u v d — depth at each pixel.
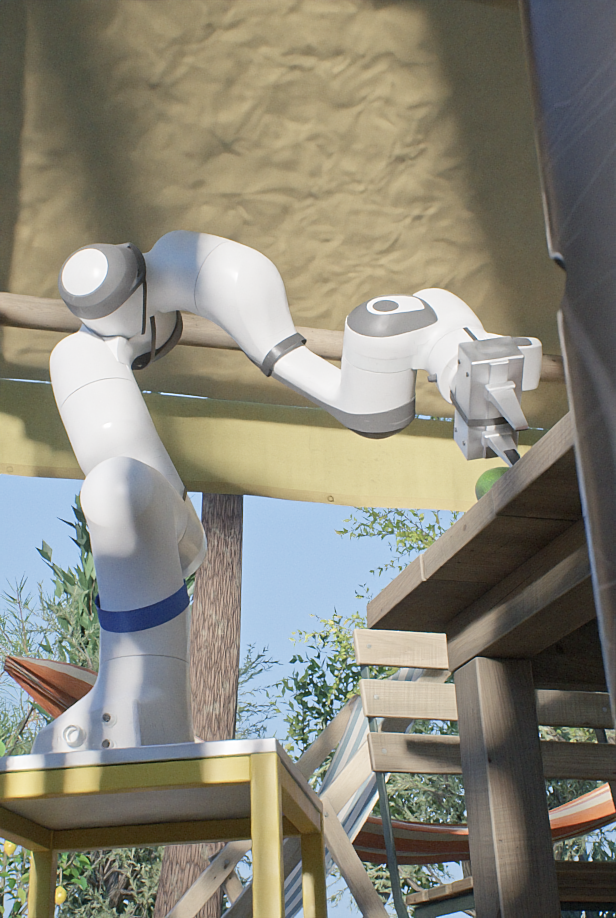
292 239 3.734
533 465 1.187
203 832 1.706
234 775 1.352
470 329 1.605
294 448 4.095
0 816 1.551
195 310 1.764
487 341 1.531
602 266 0.176
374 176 3.616
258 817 1.331
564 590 1.292
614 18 0.183
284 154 3.533
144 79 3.331
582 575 1.259
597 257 0.178
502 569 1.405
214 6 3.220
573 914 33.464
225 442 4.033
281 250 3.754
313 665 26.167
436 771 1.968
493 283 3.945
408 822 3.242
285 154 3.534
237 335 1.743
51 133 3.404
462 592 1.472
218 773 1.355
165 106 3.392
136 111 3.391
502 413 1.479
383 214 3.712
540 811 1.432
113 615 1.584
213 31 3.265
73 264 1.740
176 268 1.750
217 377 4.031
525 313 4.041
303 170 3.575
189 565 1.734
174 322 1.858
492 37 3.364
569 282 0.183
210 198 3.602
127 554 1.599
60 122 3.386
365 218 3.713
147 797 1.556
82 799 1.549
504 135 3.578
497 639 1.435
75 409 1.734
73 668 3.188
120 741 1.519
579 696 2.128
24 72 3.280
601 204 0.179
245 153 3.517
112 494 1.580
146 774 1.365
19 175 3.477
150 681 1.559
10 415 3.886
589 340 0.176
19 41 3.224
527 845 1.413
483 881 1.423
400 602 1.497
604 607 0.166
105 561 1.613
